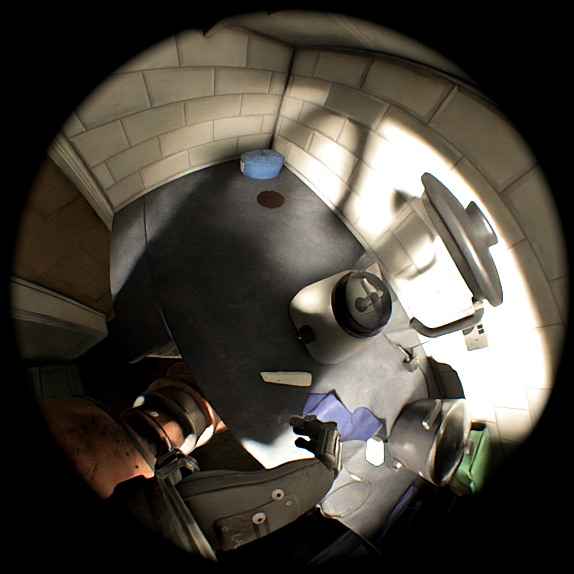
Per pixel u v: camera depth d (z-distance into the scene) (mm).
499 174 93
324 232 525
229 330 366
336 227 547
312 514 566
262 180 568
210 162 547
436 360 417
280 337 385
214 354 339
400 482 241
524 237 96
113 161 230
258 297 407
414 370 385
